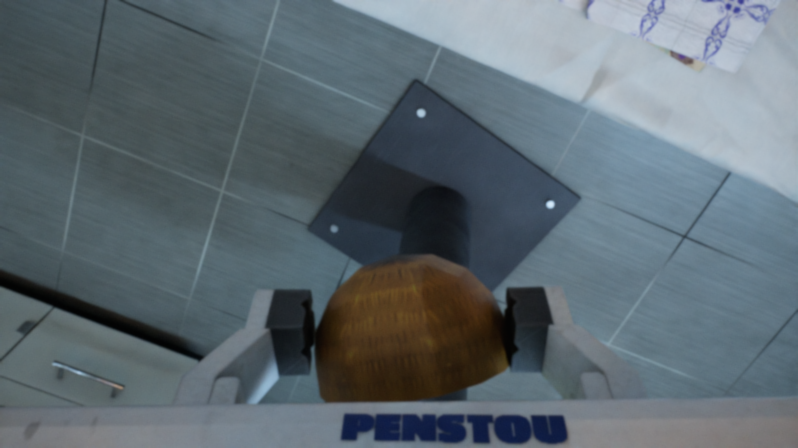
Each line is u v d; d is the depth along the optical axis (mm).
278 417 131
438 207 1420
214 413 132
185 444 126
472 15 481
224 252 1675
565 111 1425
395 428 128
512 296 174
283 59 1431
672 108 498
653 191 1489
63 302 1800
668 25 465
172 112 1513
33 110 1544
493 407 133
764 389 1710
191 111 1507
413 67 1412
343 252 1627
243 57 1438
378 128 1483
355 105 1464
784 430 127
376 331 163
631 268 1585
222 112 1501
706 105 496
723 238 1526
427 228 1337
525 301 172
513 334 169
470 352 164
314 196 1577
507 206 1527
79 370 1519
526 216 1534
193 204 1619
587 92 498
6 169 1624
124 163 1585
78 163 1598
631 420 129
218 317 1773
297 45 1414
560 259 1592
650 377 1727
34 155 1599
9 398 1442
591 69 491
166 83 1482
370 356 163
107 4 1413
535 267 1609
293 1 1373
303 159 1536
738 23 457
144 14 1415
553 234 1563
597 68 491
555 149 1466
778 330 1625
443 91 1430
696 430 127
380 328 163
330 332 171
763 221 1497
